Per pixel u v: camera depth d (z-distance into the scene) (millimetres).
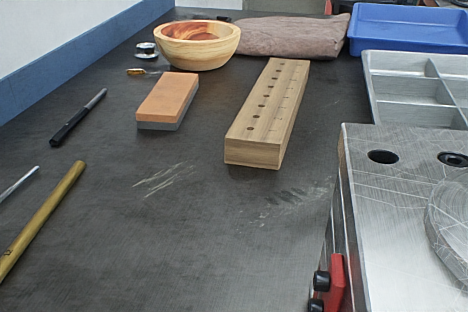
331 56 784
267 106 551
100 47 804
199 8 1136
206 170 494
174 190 461
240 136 485
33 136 557
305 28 865
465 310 141
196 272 364
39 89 647
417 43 770
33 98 636
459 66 728
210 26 805
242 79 725
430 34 944
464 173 195
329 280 192
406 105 576
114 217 423
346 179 214
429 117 580
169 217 424
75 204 440
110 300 339
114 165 501
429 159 219
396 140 235
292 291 348
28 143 542
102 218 422
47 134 562
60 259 376
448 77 735
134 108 629
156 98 603
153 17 1025
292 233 406
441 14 988
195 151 529
